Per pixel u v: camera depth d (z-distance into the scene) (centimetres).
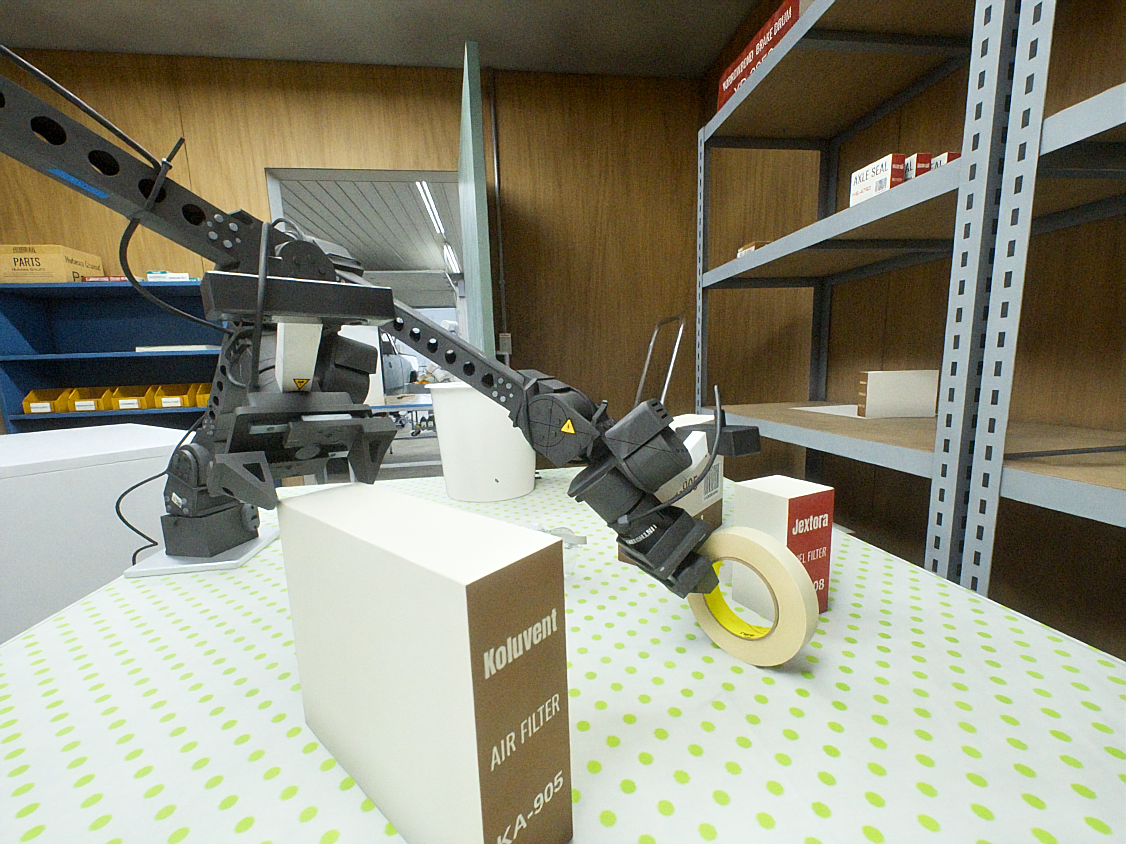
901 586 59.2
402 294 1163.4
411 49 202.1
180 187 35.3
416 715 25.9
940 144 112.9
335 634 32.1
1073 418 89.8
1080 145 59.5
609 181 232.2
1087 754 33.9
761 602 53.3
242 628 54.9
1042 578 96.5
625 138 230.2
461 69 215.9
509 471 102.9
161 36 189.2
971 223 63.3
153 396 200.6
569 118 225.4
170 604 61.4
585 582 63.4
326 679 34.5
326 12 179.7
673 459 41.8
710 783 32.6
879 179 86.6
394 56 206.2
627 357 246.8
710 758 34.7
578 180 230.2
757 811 30.5
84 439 139.1
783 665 44.9
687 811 30.7
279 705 41.9
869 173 88.6
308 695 37.8
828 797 31.3
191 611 59.4
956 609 53.5
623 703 40.6
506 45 201.8
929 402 108.7
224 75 203.8
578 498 47.2
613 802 31.5
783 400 180.7
